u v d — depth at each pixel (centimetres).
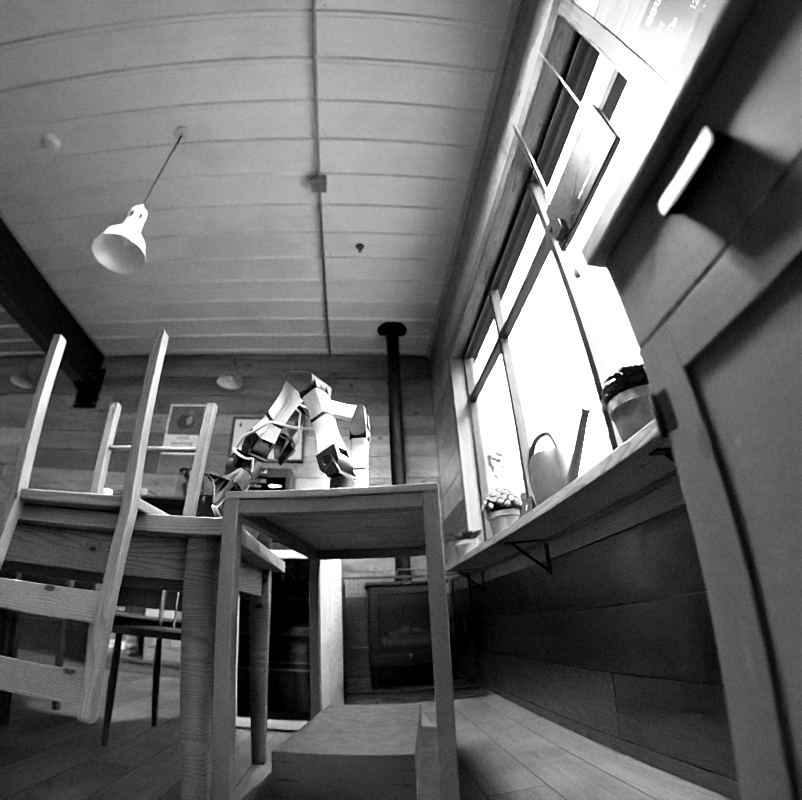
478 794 91.8
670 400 44.5
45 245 293.9
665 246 44.2
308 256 343.8
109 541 90.2
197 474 124.5
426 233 330.4
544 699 161.3
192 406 423.3
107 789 80.9
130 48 182.5
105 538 90.3
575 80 165.1
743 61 28.7
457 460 344.0
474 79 221.7
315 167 271.5
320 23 188.6
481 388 331.8
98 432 396.0
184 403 424.2
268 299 386.0
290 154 260.6
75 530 89.9
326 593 188.9
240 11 176.7
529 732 142.5
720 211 35.1
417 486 85.7
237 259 337.2
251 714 124.3
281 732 157.4
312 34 191.1
